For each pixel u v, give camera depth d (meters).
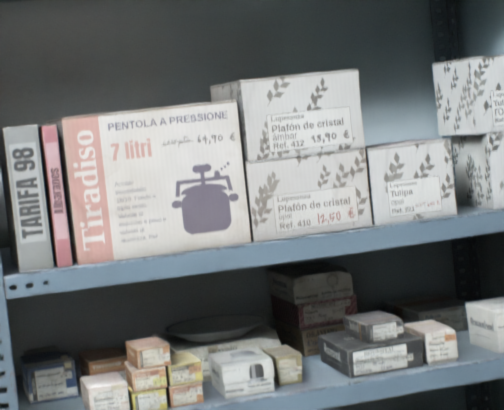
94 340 2.417
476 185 2.138
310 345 2.247
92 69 2.389
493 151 2.076
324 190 2.001
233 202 1.961
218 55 2.451
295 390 1.992
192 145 1.940
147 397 1.946
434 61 2.568
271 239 1.982
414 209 2.043
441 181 2.052
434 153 2.046
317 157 1.994
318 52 2.503
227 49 2.455
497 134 2.076
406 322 2.366
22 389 2.225
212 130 1.947
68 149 1.891
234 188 1.960
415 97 2.561
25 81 2.358
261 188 1.973
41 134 1.907
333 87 2.000
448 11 2.541
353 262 2.545
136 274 1.907
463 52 2.544
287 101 1.980
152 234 1.931
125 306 2.429
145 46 2.413
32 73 2.361
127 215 1.919
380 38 2.535
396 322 2.068
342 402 2.004
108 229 1.913
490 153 2.075
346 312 2.266
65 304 2.399
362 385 2.011
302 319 2.241
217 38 2.449
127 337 2.433
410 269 2.577
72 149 1.892
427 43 2.561
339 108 2.005
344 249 1.991
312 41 2.498
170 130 1.930
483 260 2.572
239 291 2.486
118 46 2.400
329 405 1.998
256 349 2.086
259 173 1.970
